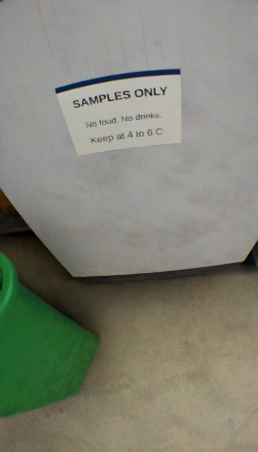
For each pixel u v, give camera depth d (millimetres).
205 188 338
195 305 627
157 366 525
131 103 222
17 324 227
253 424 337
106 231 431
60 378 362
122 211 382
